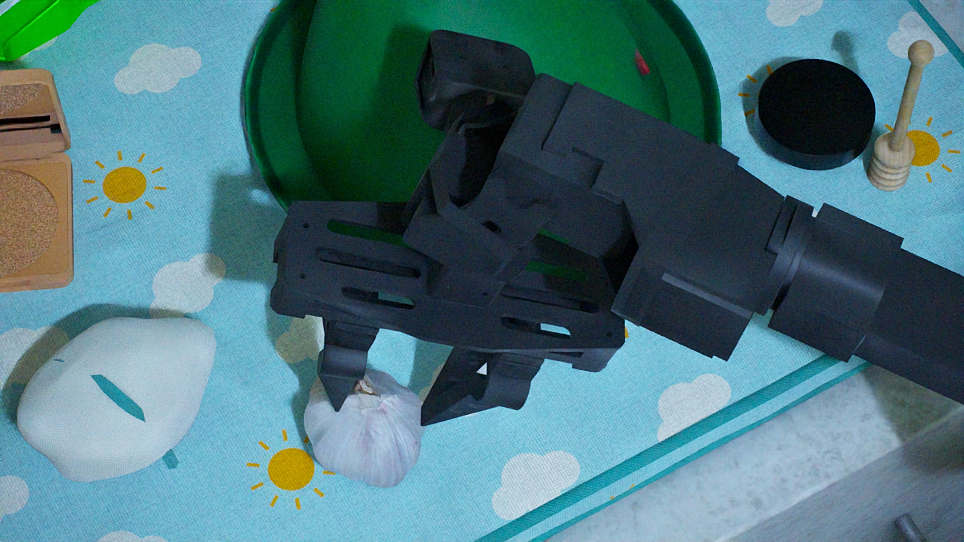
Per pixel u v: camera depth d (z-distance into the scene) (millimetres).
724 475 1157
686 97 1221
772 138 1186
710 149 911
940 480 1295
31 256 1172
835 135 1187
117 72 1235
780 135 1186
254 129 1204
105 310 1163
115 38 1246
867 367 1182
